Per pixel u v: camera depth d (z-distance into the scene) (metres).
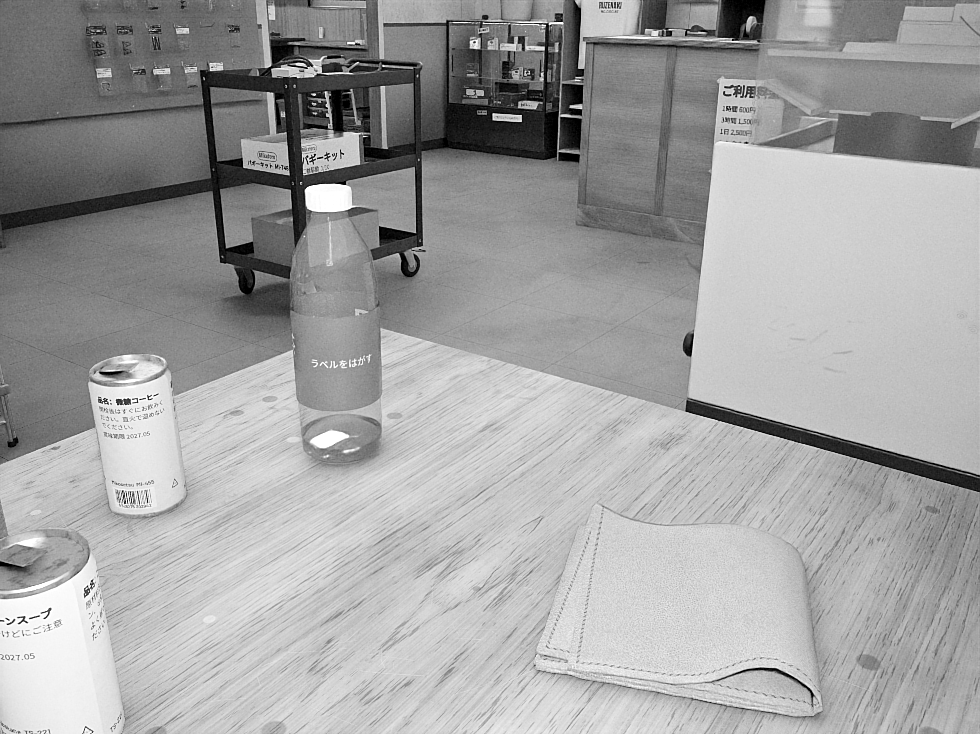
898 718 0.453
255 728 0.440
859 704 0.462
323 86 2.959
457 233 4.361
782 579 0.519
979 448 0.886
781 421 1.000
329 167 3.199
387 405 0.795
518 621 0.520
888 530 0.617
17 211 4.314
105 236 4.192
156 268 3.710
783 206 0.924
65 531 0.416
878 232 0.878
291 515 0.622
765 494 0.660
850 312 0.918
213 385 0.830
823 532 0.613
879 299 0.898
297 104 2.878
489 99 6.525
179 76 4.856
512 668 0.483
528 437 0.741
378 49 6.113
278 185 3.015
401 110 6.456
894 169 0.852
